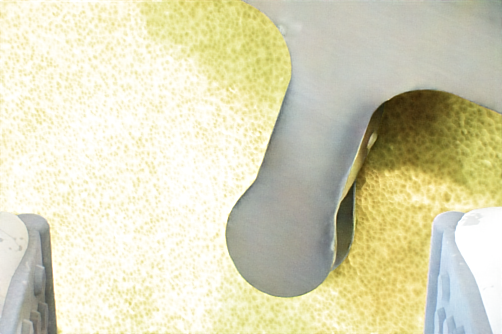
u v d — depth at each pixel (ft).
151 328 0.898
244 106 0.825
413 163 0.794
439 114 0.779
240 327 0.872
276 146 0.780
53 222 0.904
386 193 0.806
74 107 0.872
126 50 0.845
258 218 0.799
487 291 0.419
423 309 0.819
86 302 0.912
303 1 0.761
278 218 0.794
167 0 0.825
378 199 0.809
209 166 0.847
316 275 0.795
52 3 0.856
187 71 0.833
